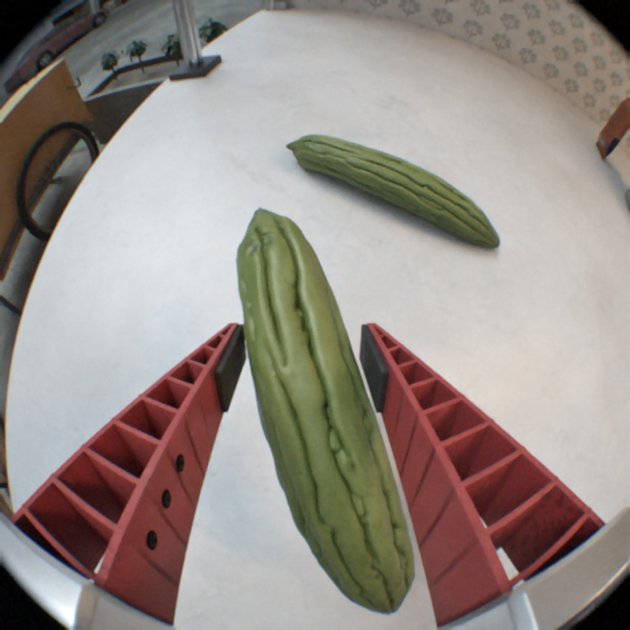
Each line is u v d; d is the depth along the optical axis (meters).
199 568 0.141
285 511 0.162
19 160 0.573
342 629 0.128
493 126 0.288
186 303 0.198
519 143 0.284
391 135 0.259
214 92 0.275
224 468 0.168
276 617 0.130
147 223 0.216
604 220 0.265
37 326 0.183
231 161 0.238
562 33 0.215
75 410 0.168
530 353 0.201
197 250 0.210
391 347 0.090
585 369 0.199
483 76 0.346
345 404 0.082
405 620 0.130
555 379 0.195
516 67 0.415
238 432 0.176
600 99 0.322
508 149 0.275
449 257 0.220
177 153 0.240
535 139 0.295
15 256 1.038
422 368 0.073
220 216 0.220
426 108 0.282
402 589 0.072
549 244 0.235
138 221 0.216
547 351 0.202
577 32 0.171
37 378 0.170
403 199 0.207
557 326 0.209
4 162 0.484
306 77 0.288
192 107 0.265
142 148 0.244
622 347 0.209
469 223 0.202
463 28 0.375
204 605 0.128
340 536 0.071
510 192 0.250
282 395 0.083
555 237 0.239
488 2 0.260
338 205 0.227
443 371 0.194
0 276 0.659
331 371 0.084
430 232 0.225
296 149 0.219
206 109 0.263
